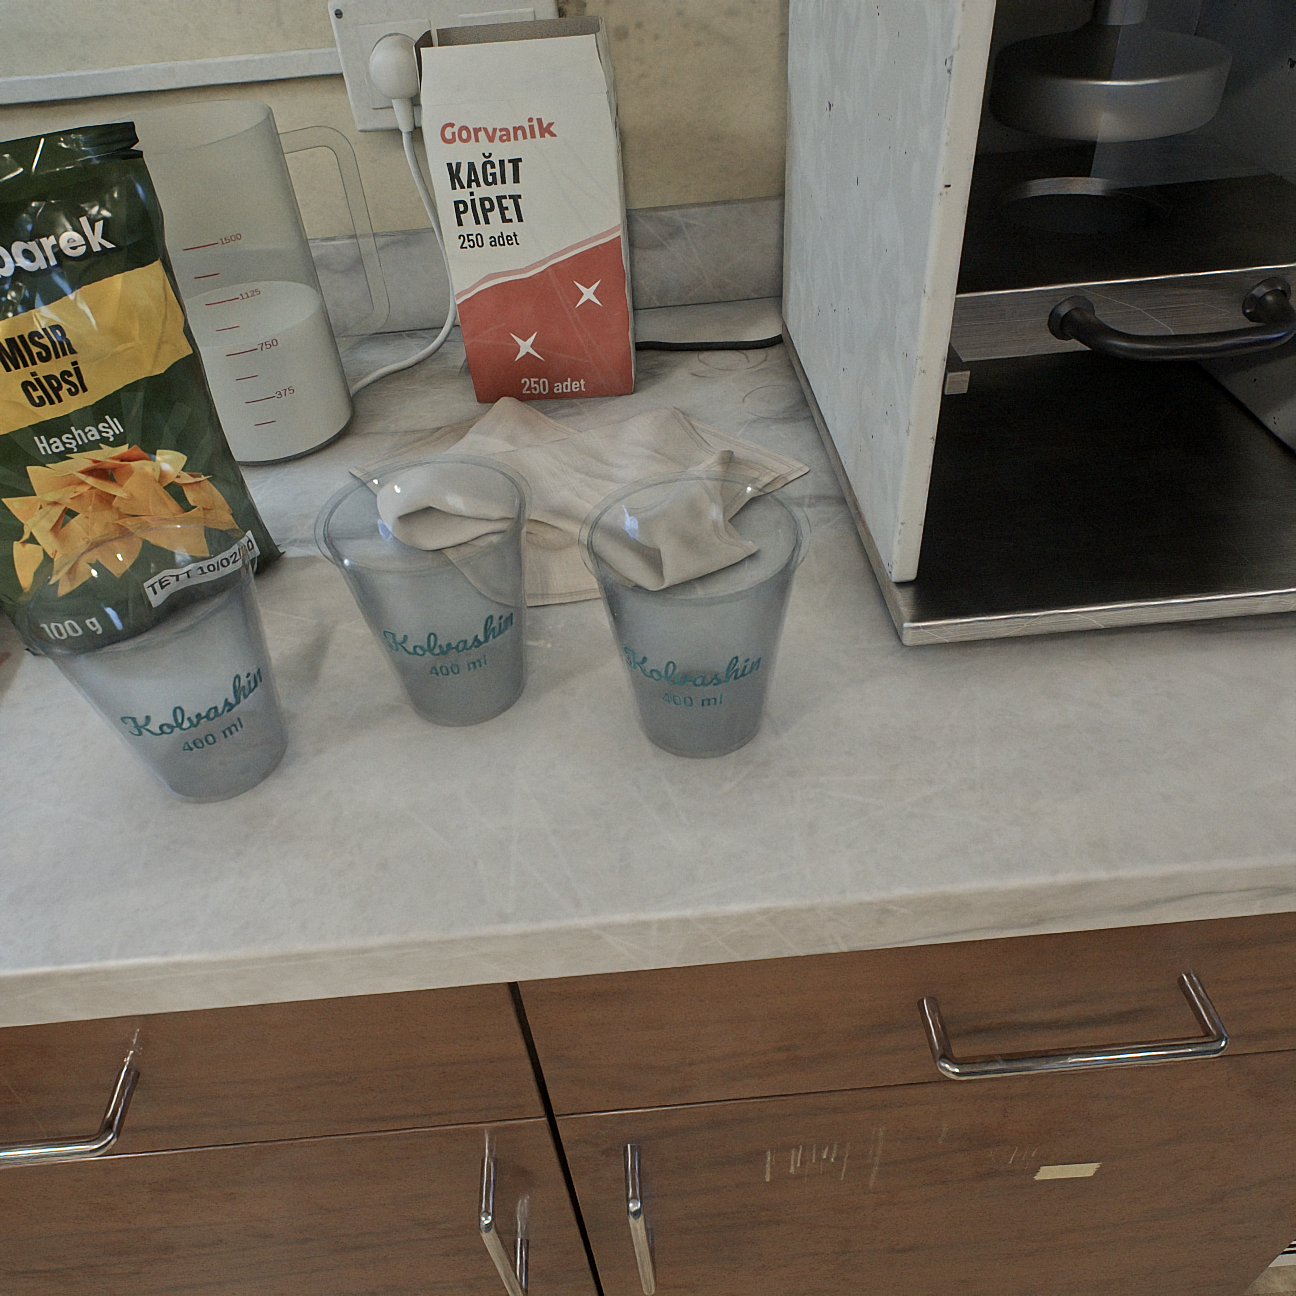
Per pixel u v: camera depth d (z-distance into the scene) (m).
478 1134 0.571
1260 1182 0.685
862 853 0.415
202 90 0.739
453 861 0.427
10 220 0.440
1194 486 0.548
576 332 0.702
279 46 0.724
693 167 0.793
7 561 0.499
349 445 0.707
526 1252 0.671
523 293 0.684
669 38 0.734
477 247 0.664
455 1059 0.514
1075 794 0.430
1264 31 0.554
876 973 0.483
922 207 0.397
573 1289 0.746
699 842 0.425
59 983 0.406
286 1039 0.492
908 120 0.404
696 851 0.422
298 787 0.465
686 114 0.768
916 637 0.484
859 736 0.465
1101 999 0.511
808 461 0.648
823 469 0.640
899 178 0.423
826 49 0.532
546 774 0.461
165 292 0.482
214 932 0.409
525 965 0.416
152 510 0.516
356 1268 0.694
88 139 0.451
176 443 0.512
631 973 0.471
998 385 0.648
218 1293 0.711
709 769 0.456
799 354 0.689
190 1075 0.509
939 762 0.449
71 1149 0.473
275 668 0.531
